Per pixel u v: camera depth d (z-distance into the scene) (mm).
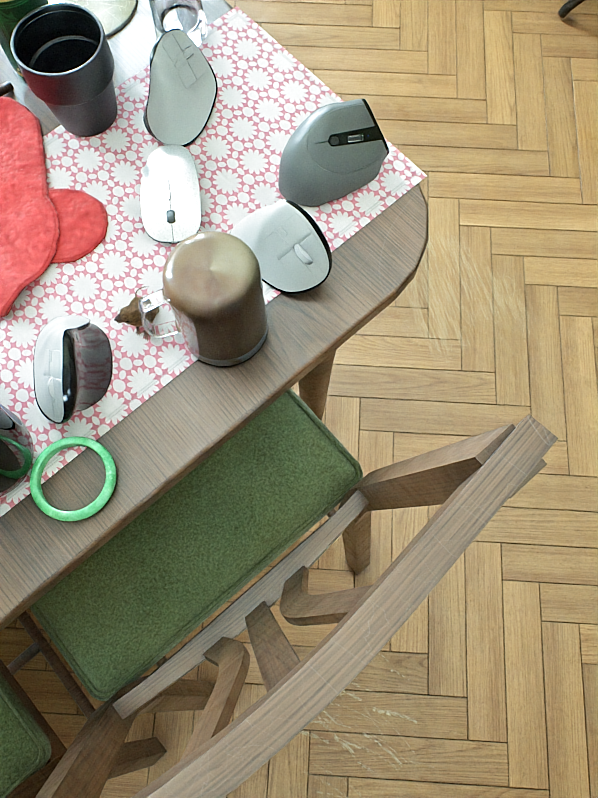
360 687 1226
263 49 727
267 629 550
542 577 1284
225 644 635
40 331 622
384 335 1438
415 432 1372
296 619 519
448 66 1656
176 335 625
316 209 666
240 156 685
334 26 1696
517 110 1614
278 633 513
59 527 573
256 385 611
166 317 631
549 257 1495
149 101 666
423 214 664
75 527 573
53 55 663
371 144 652
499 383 1403
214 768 333
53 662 1075
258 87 712
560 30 1688
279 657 455
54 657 1079
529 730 1203
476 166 1567
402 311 1455
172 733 1205
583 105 1617
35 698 1224
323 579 1285
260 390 609
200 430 598
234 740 337
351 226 660
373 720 1209
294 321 630
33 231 642
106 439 596
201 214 665
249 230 626
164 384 611
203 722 451
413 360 1420
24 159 677
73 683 1067
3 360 619
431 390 1400
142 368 615
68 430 598
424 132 1596
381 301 636
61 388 550
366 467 1351
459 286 1472
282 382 612
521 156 1574
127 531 841
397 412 1385
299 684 344
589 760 1188
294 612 535
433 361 1419
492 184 1551
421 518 1319
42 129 698
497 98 1625
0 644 1253
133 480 585
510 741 1198
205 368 616
